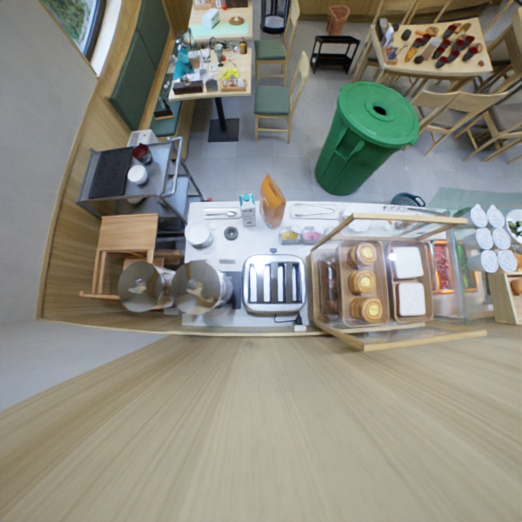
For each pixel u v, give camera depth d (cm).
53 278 90.2
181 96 135.3
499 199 196.9
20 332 55.0
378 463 14.9
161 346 58.2
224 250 96.6
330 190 187.9
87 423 19.1
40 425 18.1
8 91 68.9
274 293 73.7
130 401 25.6
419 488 12.6
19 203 72.2
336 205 99.7
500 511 12.0
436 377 30.3
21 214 73.2
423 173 202.4
